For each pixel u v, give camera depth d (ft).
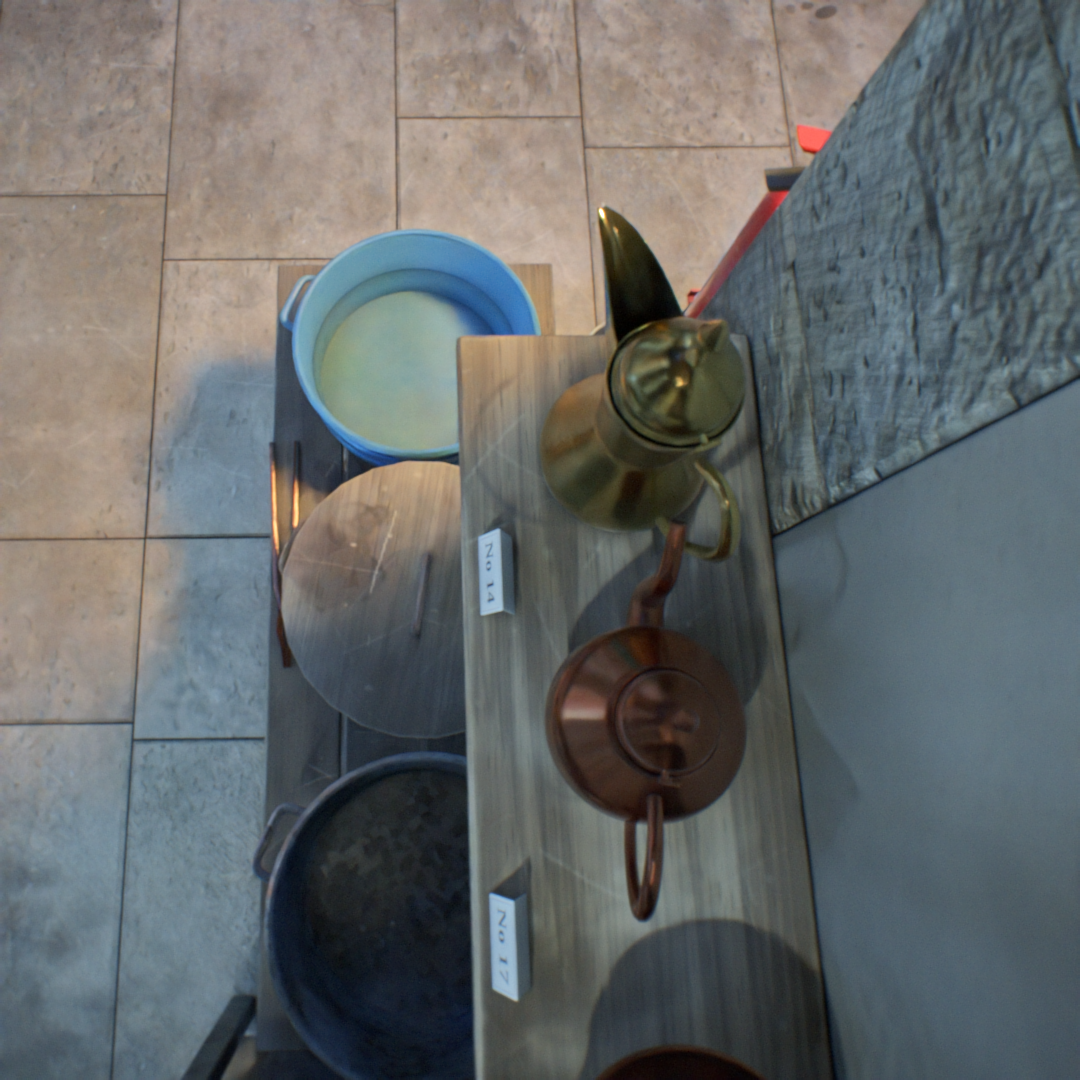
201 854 6.293
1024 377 1.542
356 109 7.819
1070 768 1.437
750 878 2.325
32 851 6.293
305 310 4.878
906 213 1.896
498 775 2.387
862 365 2.082
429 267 5.240
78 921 6.182
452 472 4.499
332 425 4.695
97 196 7.607
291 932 4.167
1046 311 1.488
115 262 7.440
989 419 1.654
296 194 7.607
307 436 5.357
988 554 1.632
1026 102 1.532
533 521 2.561
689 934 2.291
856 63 7.960
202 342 7.264
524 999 2.252
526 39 8.008
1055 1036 1.476
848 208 2.139
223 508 6.918
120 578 6.779
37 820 6.345
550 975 2.266
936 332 1.794
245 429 7.080
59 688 6.574
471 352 2.690
